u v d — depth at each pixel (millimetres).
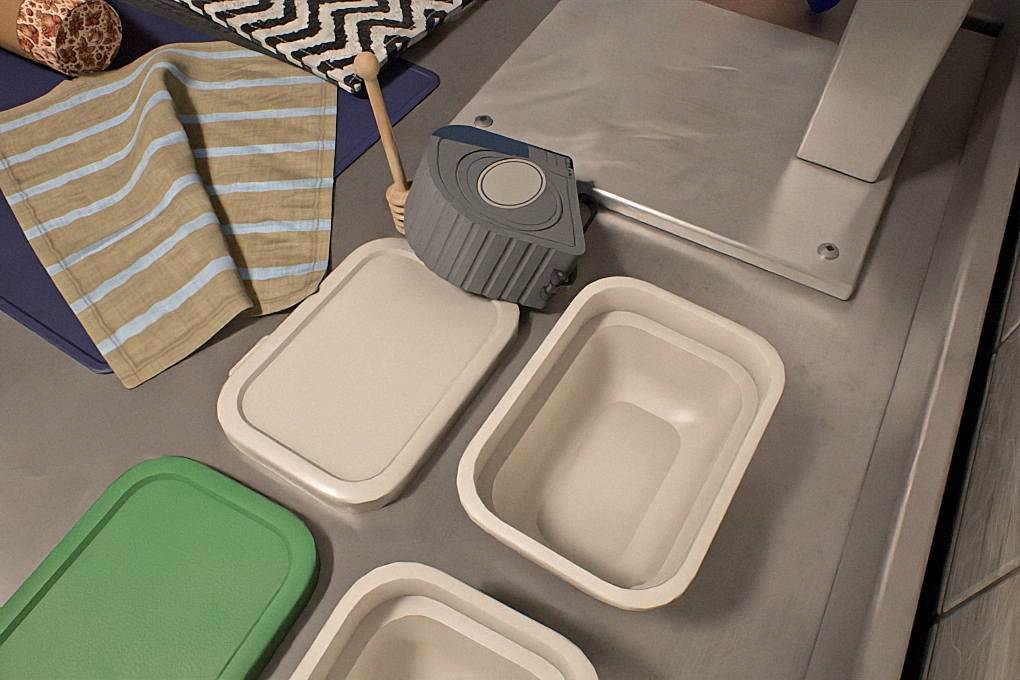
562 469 368
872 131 444
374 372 388
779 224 449
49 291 423
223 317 405
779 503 363
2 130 495
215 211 458
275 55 538
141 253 428
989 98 497
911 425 329
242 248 442
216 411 385
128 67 534
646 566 335
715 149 485
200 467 353
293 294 421
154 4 567
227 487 348
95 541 335
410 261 430
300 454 361
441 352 396
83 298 417
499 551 347
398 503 359
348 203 469
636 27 559
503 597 335
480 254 385
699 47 546
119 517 342
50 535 347
